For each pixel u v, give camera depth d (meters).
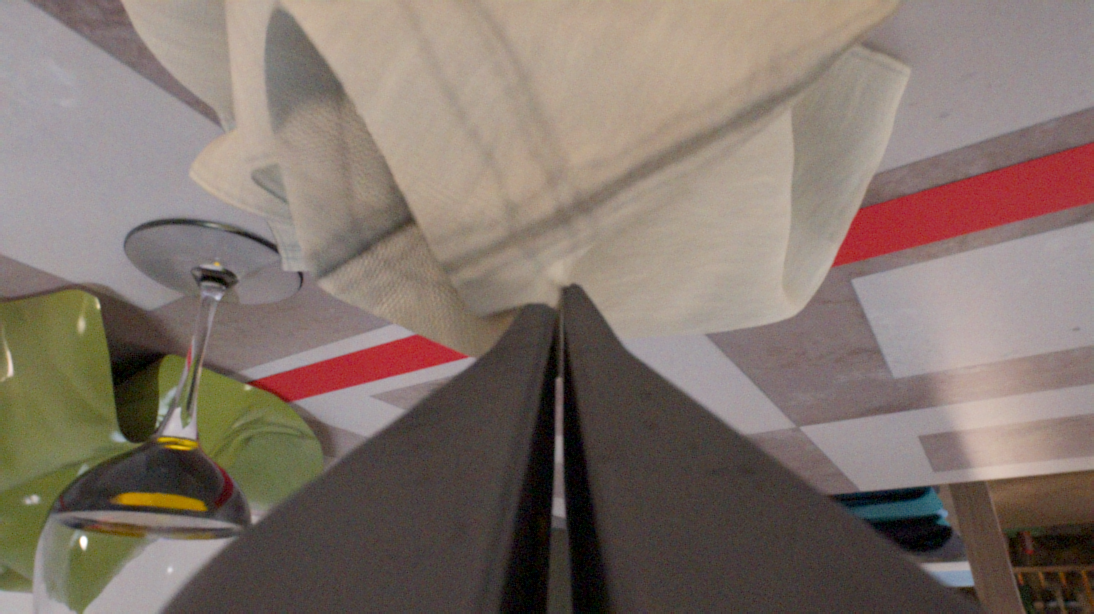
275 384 0.315
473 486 0.051
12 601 0.479
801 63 0.077
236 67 0.094
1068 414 0.353
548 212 0.078
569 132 0.075
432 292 0.104
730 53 0.077
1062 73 0.141
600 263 0.135
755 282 0.157
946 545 1.674
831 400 0.334
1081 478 3.882
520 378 0.069
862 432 0.385
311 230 0.098
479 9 0.074
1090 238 0.199
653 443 0.057
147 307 0.243
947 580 2.947
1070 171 0.170
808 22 0.080
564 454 0.093
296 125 0.090
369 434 0.393
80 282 0.226
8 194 0.181
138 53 0.137
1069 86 0.144
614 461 0.054
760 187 0.139
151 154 0.166
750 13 0.082
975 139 0.160
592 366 0.072
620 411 0.062
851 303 0.238
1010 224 0.192
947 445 0.410
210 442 0.305
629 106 0.076
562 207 0.078
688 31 0.078
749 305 0.162
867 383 0.312
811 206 0.166
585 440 0.061
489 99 0.074
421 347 0.274
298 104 0.089
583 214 0.079
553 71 0.074
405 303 0.104
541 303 0.093
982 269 0.216
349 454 0.055
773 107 0.078
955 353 0.279
